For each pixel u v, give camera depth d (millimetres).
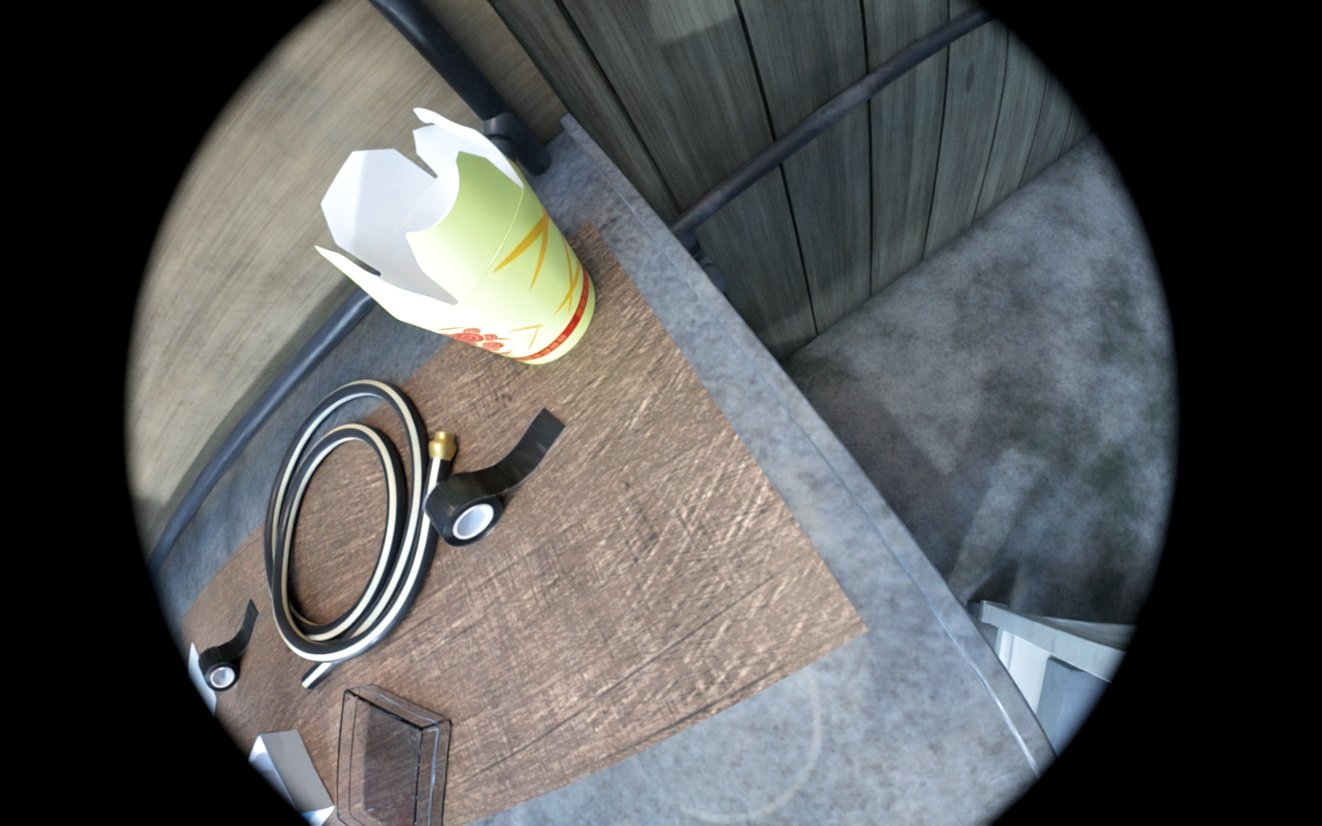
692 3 380
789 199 664
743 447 260
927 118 642
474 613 304
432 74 320
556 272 281
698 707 231
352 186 254
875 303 1045
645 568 264
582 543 285
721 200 530
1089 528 758
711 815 213
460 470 343
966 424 901
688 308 301
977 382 912
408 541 328
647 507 274
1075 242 888
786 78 489
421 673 309
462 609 308
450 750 283
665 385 291
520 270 254
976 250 978
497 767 266
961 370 931
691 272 293
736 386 272
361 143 333
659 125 471
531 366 342
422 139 256
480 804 263
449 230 206
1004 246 954
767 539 241
